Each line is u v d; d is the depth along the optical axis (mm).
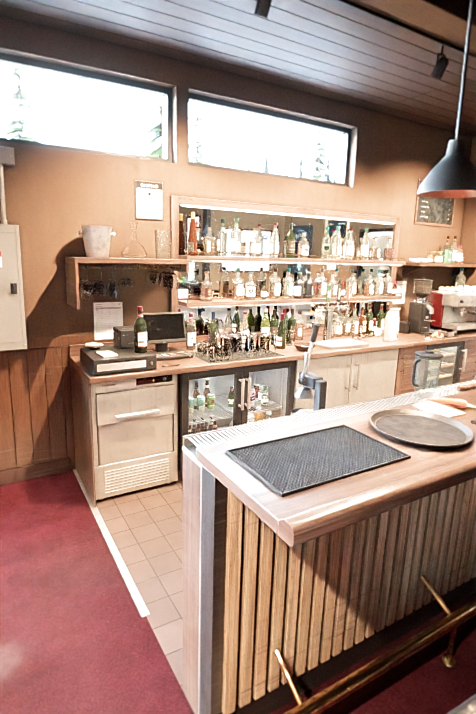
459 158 1440
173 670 1825
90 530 2737
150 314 3311
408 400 1989
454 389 2178
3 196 2849
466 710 924
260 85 3648
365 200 4456
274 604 1538
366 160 4362
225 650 1474
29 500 3042
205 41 2986
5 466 3233
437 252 4847
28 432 3268
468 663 1887
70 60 2933
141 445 3112
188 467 1501
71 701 1680
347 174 4379
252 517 1407
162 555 2531
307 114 3925
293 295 4097
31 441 3291
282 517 1064
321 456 1386
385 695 1740
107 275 3334
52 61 2923
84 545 2595
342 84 3667
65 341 3275
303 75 3517
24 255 3028
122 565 2434
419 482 1226
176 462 3279
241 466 1316
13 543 2589
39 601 2165
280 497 1153
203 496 1415
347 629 1782
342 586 1708
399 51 3039
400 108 4204
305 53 3122
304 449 1437
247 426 1639
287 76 3539
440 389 2172
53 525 2774
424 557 1963
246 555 1427
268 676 1613
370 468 1311
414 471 1313
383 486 1191
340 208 4316
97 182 3170
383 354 4108
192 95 3465
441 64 2880
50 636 1967
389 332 4199
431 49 2990
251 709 1603
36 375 3219
